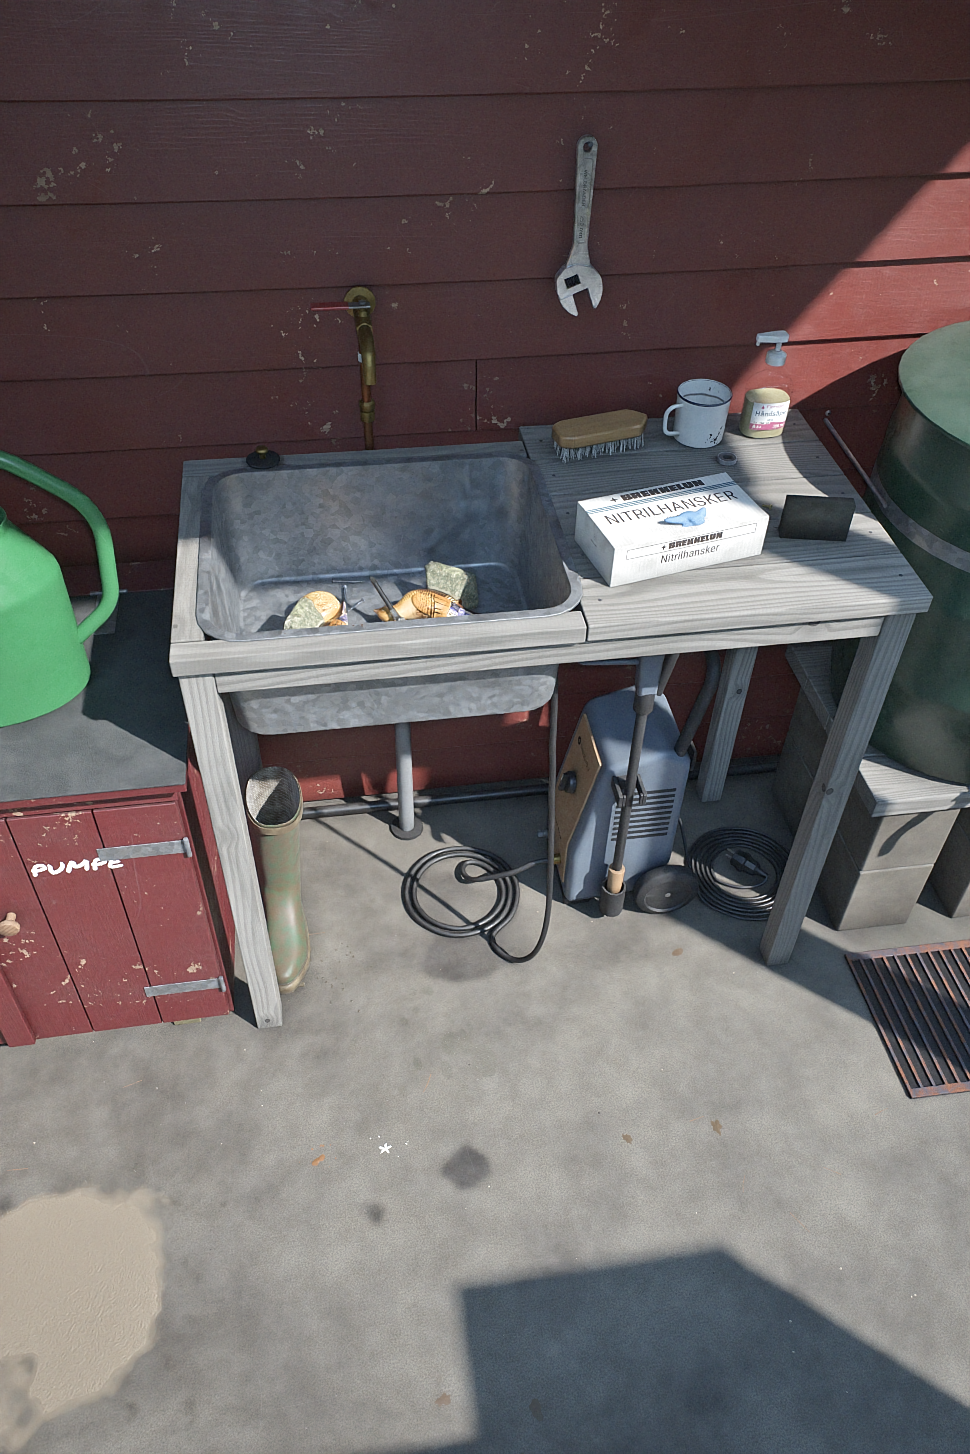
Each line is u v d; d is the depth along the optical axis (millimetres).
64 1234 1781
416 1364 1657
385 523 1828
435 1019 2067
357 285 1673
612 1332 1693
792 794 2377
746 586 1552
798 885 1991
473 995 2105
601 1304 1721
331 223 1614
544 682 1613
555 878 2309
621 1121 1932
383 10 1447
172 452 1824
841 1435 1606
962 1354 1685
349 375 1779
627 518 1552
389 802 2412
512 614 1492
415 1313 1706
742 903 2269
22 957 1810
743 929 2227
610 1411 1619
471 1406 1620
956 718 1820
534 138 1576
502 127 1561
